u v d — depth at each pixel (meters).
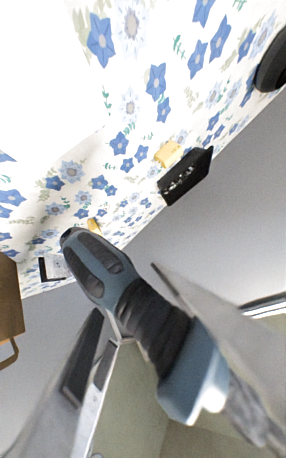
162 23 0.153
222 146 0.487
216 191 0.519
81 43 0.137
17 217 0.283
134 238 0.850
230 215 0.483
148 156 0.341
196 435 1.060
